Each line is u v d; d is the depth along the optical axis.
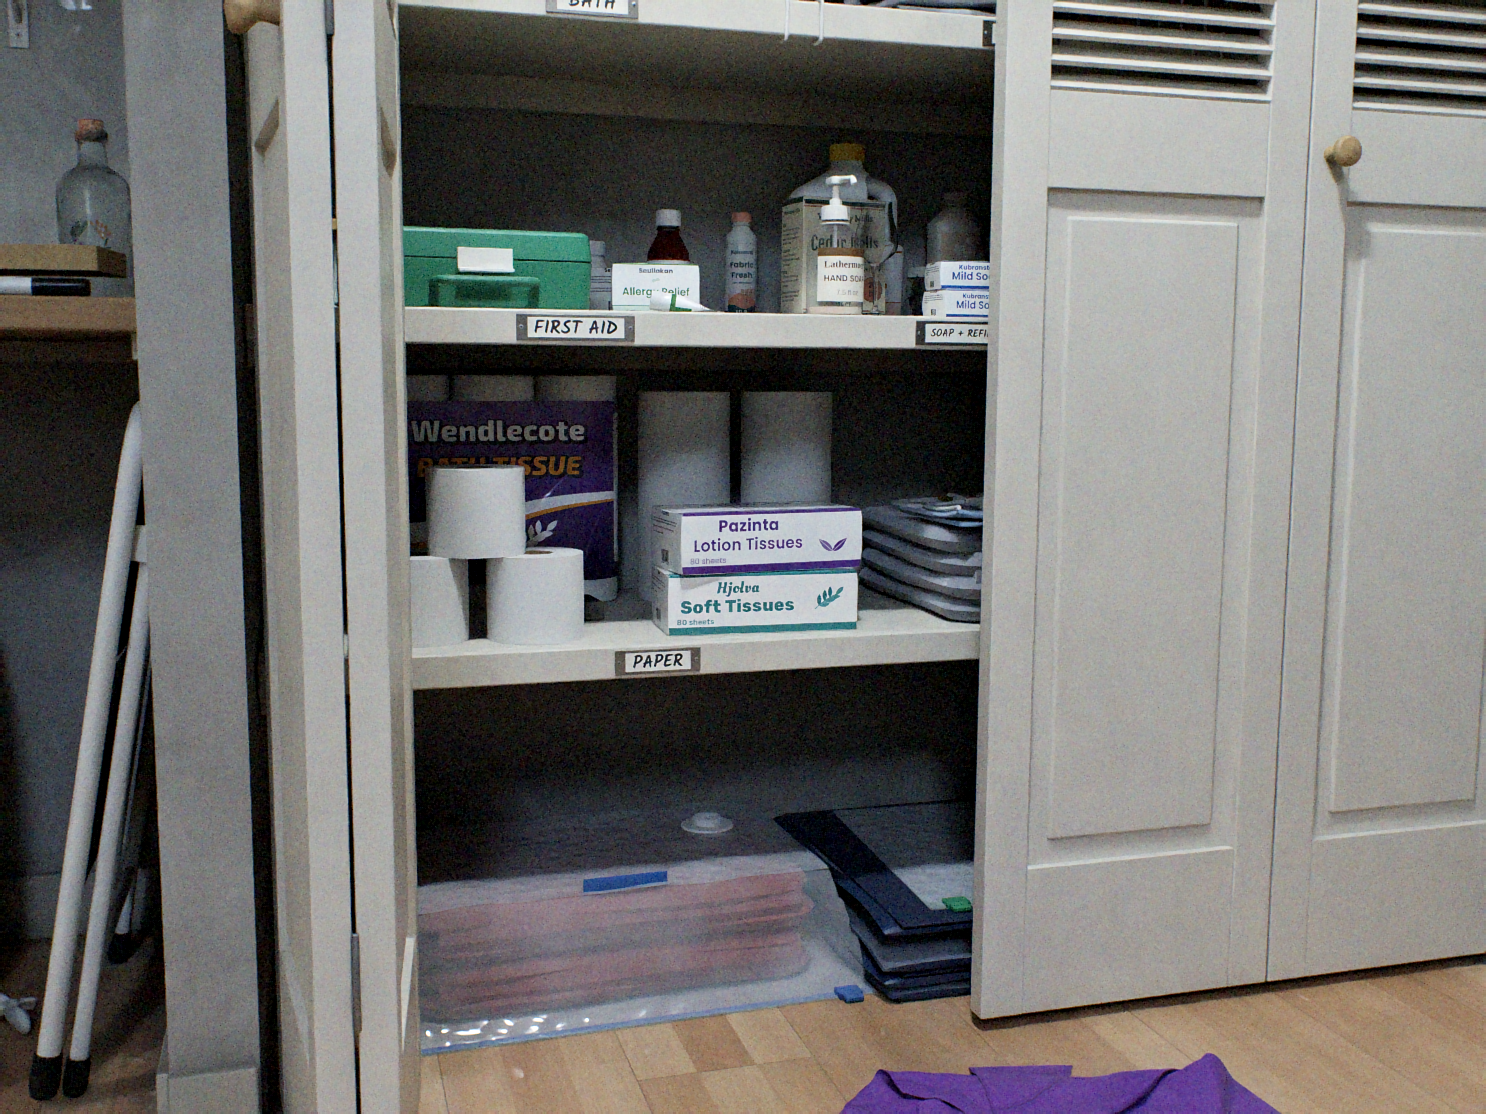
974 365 2.139
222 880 1.334
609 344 1.569
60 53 1.768
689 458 1.891
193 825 1.321
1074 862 1.633
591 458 1.876
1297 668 1.681
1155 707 1.639
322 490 1.027
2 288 1.329
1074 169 1.528
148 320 1.260
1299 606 1.672
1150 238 1.568
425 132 1.899
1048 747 1.612
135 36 1.232
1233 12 1.580
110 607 1.391
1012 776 1.591
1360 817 1.745
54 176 1.781
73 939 1.421
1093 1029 1.630
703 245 2.023
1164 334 1.586
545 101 1.919
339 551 1.036
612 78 1.916
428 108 1.897
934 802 2.174
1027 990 1.630
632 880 1.680
